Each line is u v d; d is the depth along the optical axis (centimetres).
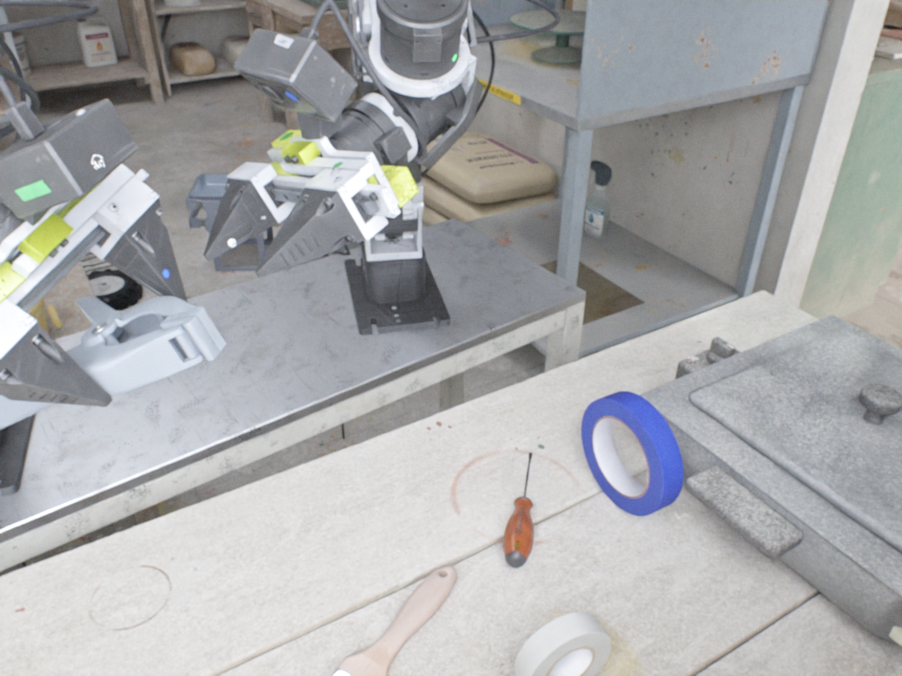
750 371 78.4
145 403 91.6
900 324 273.3
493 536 71.6
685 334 100.9
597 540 71.3
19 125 39.8
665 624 63.7
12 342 42.1
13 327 42.5
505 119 336.7
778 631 63.3
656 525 72.9
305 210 49.3
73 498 78.5
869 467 66.5
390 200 47.9
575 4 258.8
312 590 66.4
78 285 204.0
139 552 69.8
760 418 72.0
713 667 60.5
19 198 40.4
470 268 120.7
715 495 66.6
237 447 88.1
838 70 202.3
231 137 436.6
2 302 42.6
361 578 67.5
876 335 267.1
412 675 59.7
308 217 48.6
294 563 68.8
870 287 277.1
